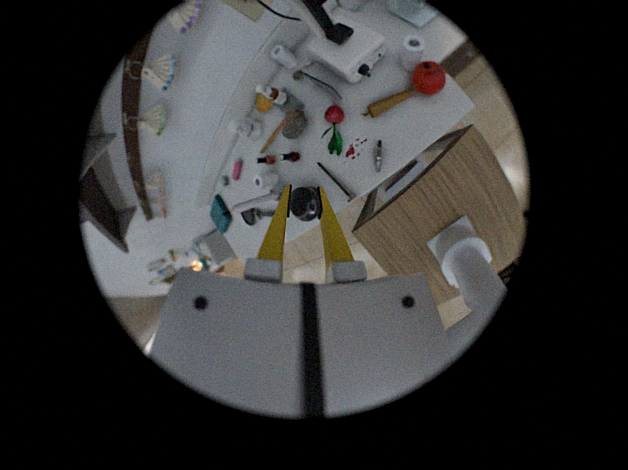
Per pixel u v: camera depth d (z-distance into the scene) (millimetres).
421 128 236
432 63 143
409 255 326
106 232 188
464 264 161
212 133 461
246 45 255
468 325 78
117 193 279
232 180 630
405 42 147
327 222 99
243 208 329
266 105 404
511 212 142
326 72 308
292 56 314
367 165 322
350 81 267
